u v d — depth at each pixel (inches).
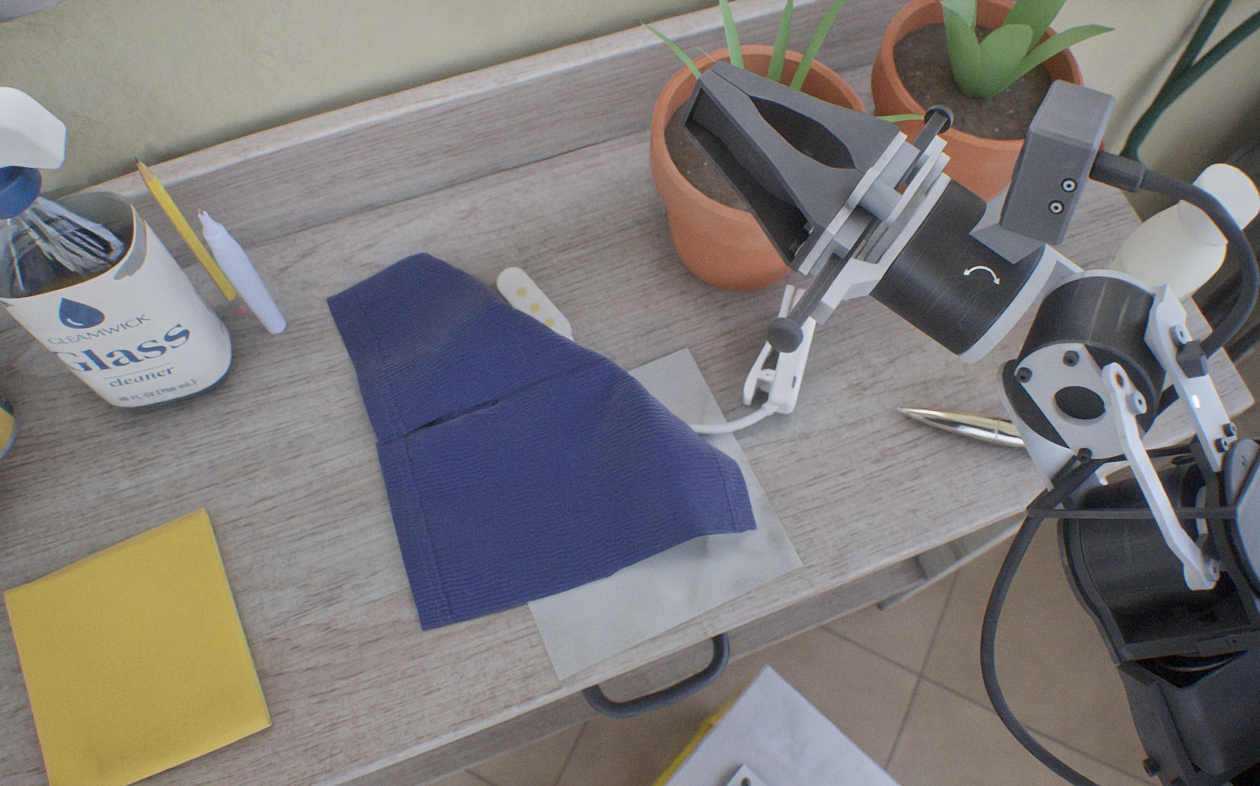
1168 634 14.35
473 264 25.63
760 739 32.94
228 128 23.06
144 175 19.10
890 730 50.83
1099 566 14.60
